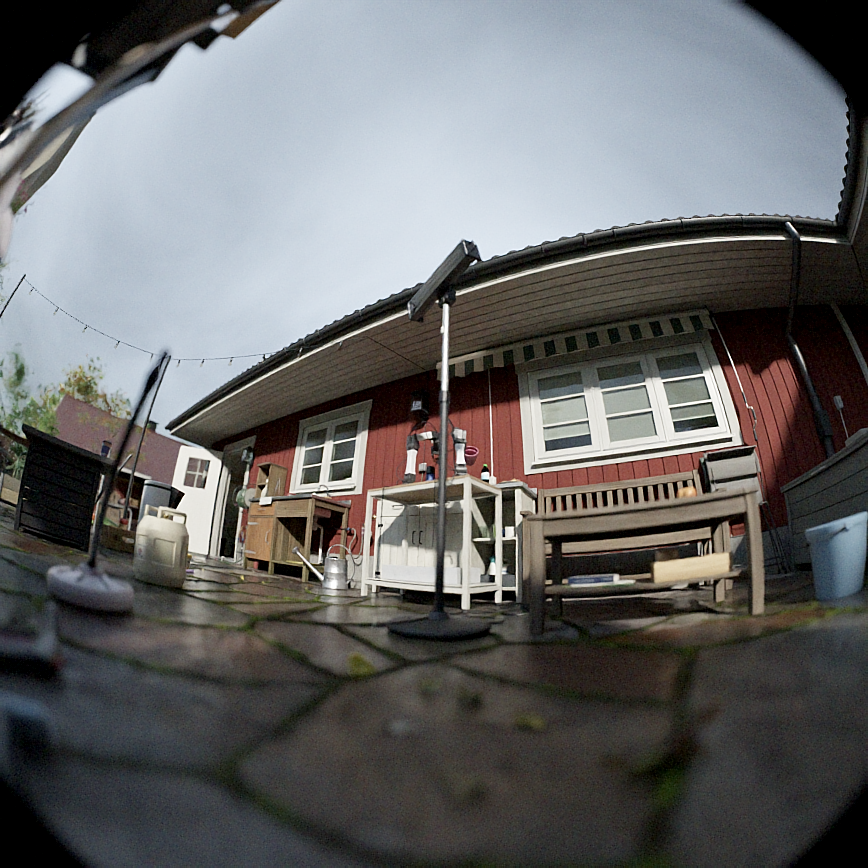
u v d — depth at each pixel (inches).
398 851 5.19
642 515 40.81
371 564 133.33
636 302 97.60
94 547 21.69
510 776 10.04
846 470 29.70
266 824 5.20
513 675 25.34
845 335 55.71
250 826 4.80
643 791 6.68
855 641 7.33
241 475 273.72
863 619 8.88
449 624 44.03
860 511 24.61
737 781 4.39
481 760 11.70
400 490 87.22
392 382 159.44
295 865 3.59
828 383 60.78
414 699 19.95
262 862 3.25
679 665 20.33
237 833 4.18
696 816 3.81
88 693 7.41
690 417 91.37
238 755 9.06
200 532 204.14
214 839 3.41
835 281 49.68
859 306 49.27
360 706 17.84
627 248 78.35
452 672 26.59
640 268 83.05
